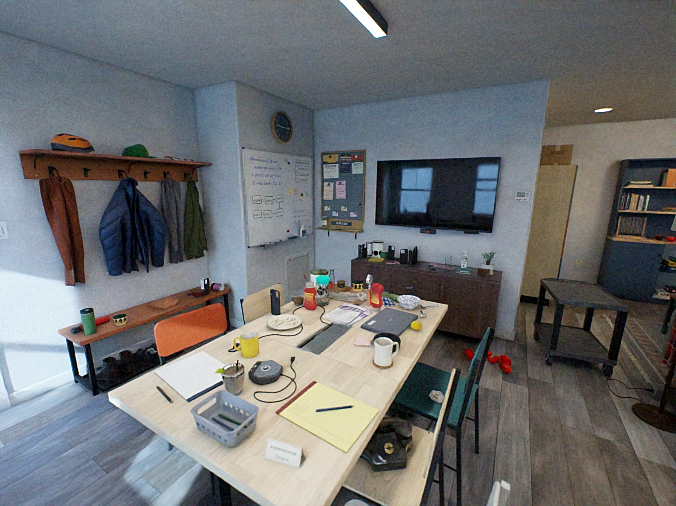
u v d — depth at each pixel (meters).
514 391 2.351
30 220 2.117
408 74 2.555
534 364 2.715
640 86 2.791
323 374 1.305
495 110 2.841
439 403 1.559
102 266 2.523
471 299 2.858
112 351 2.663
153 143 2.755
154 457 1.750
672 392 2.359
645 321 3.611
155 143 2.770
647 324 3.531
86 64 2.281
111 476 1.633
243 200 2.990
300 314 1.911
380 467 1.175
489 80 2.677
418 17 1.694
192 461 1.727
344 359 1.420
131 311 2.631
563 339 2.833
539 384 2.438
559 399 2.267
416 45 2.030
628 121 4.224
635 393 2.343
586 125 4.449
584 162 4.537
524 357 2.825
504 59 2.236
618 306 2.389
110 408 2.128
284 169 3.431
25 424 1.979
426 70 2.463
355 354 1.463
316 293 1.954
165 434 1.001
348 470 0.887
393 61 2.293
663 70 2.410
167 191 2.804
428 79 2.668
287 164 3.465
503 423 2.031
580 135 4.503
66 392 2.286
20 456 1.747
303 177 3.746
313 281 2.142
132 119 2.587
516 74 2.529
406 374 1.336
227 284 3.308
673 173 3.983
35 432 1.916
